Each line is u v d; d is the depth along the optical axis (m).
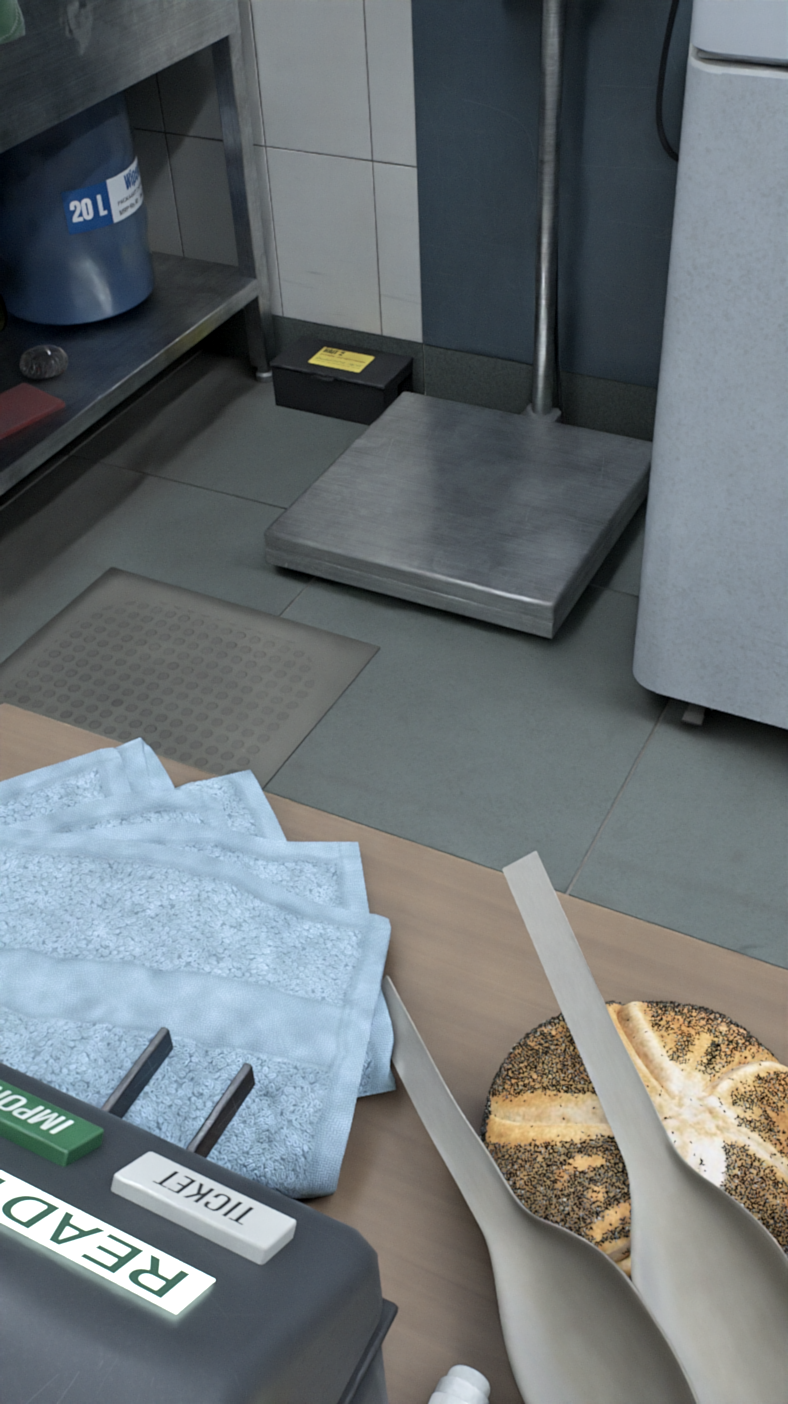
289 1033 0.437
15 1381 0.240
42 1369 0.241
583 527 1.935
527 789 1.657
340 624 1.921
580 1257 0.368
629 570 1.987
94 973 0.454
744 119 1.226
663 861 1.559
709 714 1.737
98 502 2.193
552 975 0.417
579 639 1.872
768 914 1.494
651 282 2.083
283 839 0.532
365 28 2.048
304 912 0.493
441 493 2.019
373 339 2.385
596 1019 0.402
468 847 1.589
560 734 1.728
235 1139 0.420
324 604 1.959
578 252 2.108
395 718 1.766
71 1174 0.291
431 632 1.898
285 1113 0.423
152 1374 0.240
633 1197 0.371
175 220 2.425
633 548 2.029
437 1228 0.415
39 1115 0.304
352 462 2.096
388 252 2.264
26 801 0.526
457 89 2.038
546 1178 0.385
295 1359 0.260
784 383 1.362
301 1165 0.416
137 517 2.154
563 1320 0.368
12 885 0.485
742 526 1.485
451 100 2.053
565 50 1.930
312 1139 0.419
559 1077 0.407
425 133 2.105
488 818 1.623
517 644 1.870
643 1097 0.384
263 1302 0.263
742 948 1.461
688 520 1.512
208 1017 0.438
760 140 1.231
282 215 2.316
